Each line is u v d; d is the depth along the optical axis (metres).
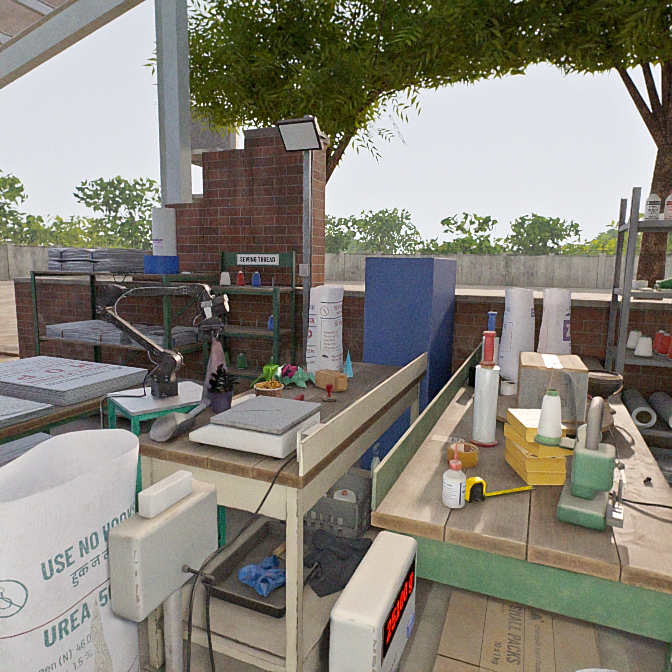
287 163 4.256
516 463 1.439
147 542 0.957
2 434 2.079
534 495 1.300
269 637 1.663
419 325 2.910
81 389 2.497
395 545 0.918
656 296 2.705
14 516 1.013
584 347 3.334
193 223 4.713
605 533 1.120
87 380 2.613
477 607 1.785
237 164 4.448
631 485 1.369
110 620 1.242
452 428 1.821
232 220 4.541
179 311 4.621
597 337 3.296
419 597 2.172
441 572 1.197
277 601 1.836
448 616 1.737
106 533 1.233
